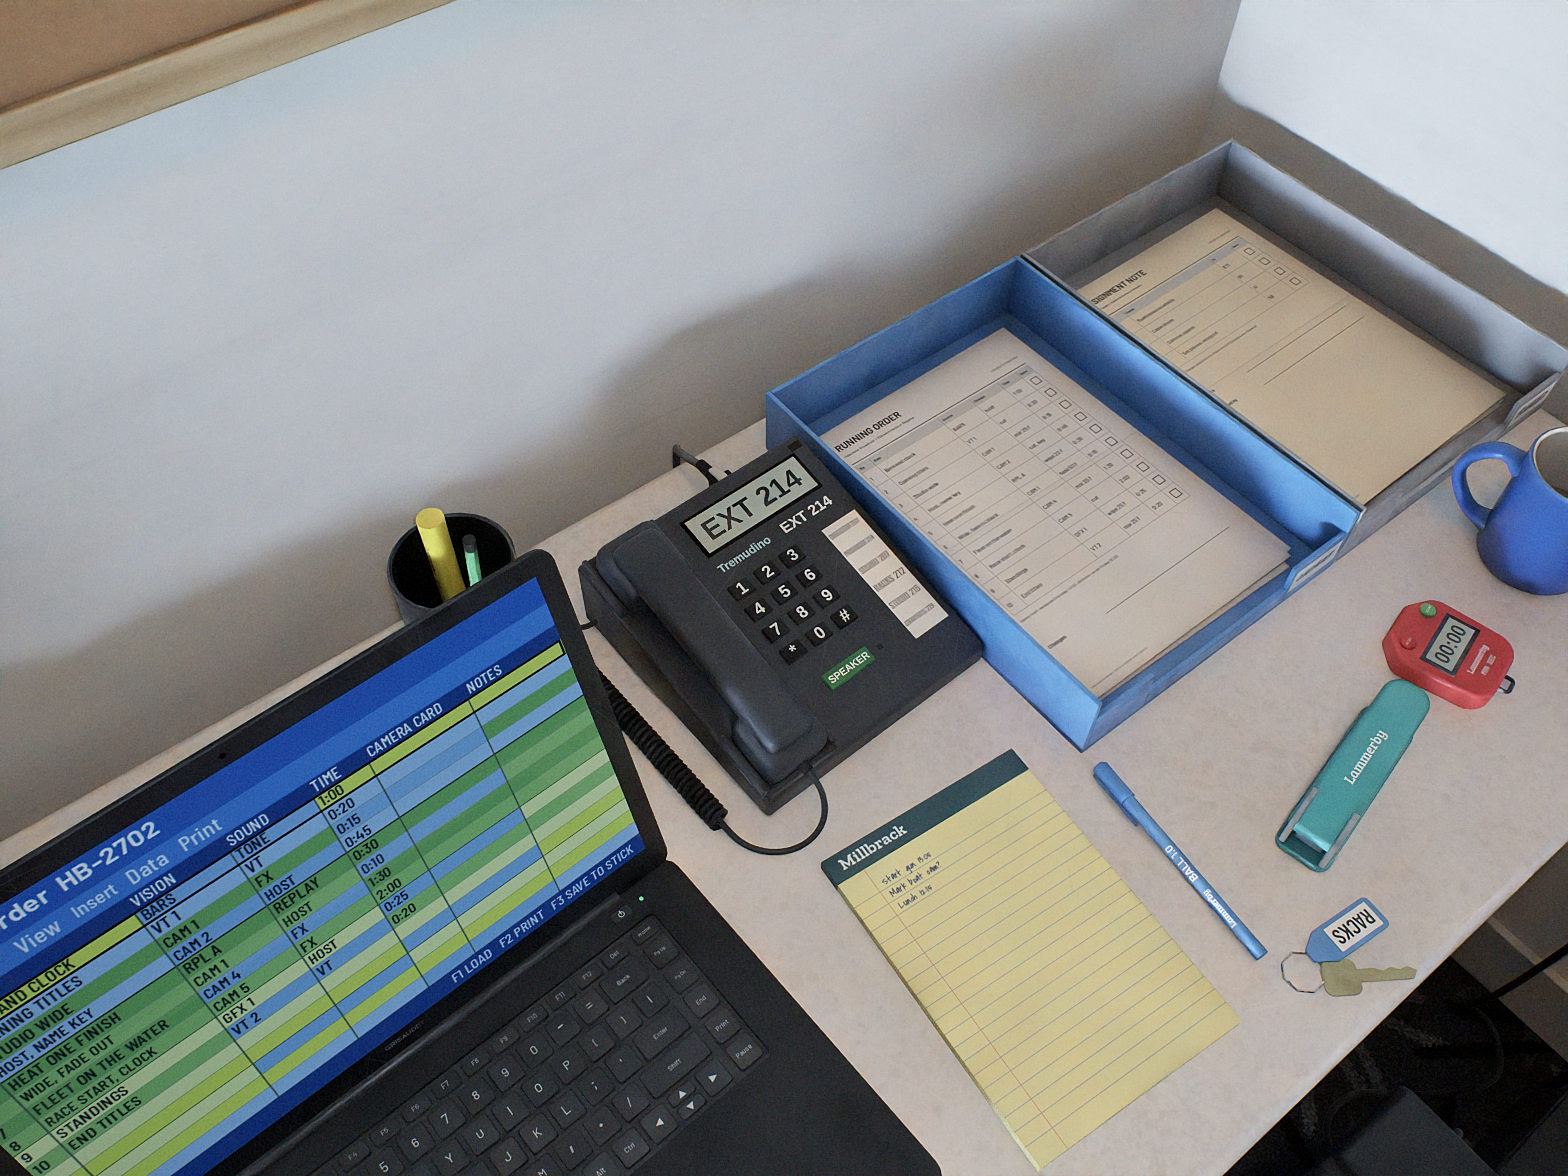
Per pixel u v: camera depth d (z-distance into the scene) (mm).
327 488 872
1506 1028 1517
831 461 960
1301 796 862
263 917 653
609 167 844
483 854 726
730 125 886
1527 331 1042
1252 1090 752
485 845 724
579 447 1004
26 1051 602
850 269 1070
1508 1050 1503
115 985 617
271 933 660
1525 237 1069
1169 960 789
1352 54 1111
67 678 839
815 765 846
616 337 950
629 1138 722
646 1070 744
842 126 955
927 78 978
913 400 1061
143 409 747
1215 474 1021
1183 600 946
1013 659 890
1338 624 943
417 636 647
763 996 769
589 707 733
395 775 670
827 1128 726
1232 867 833
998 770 863
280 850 645
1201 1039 761
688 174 891
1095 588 952
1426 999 1537
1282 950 801
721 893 821
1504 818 854
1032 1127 732
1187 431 1022
